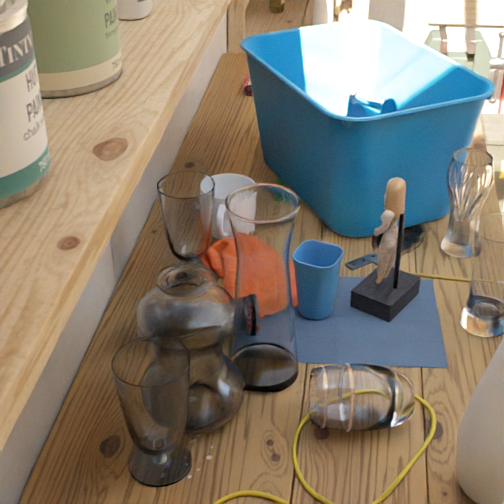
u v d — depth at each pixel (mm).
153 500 966
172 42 802
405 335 1205
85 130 640
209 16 866
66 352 1111
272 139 1561
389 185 1163
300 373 1142
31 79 531
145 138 628
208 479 988
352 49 1666
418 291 1284
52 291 465
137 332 1221
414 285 1262
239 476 992
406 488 974
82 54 679
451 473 991
